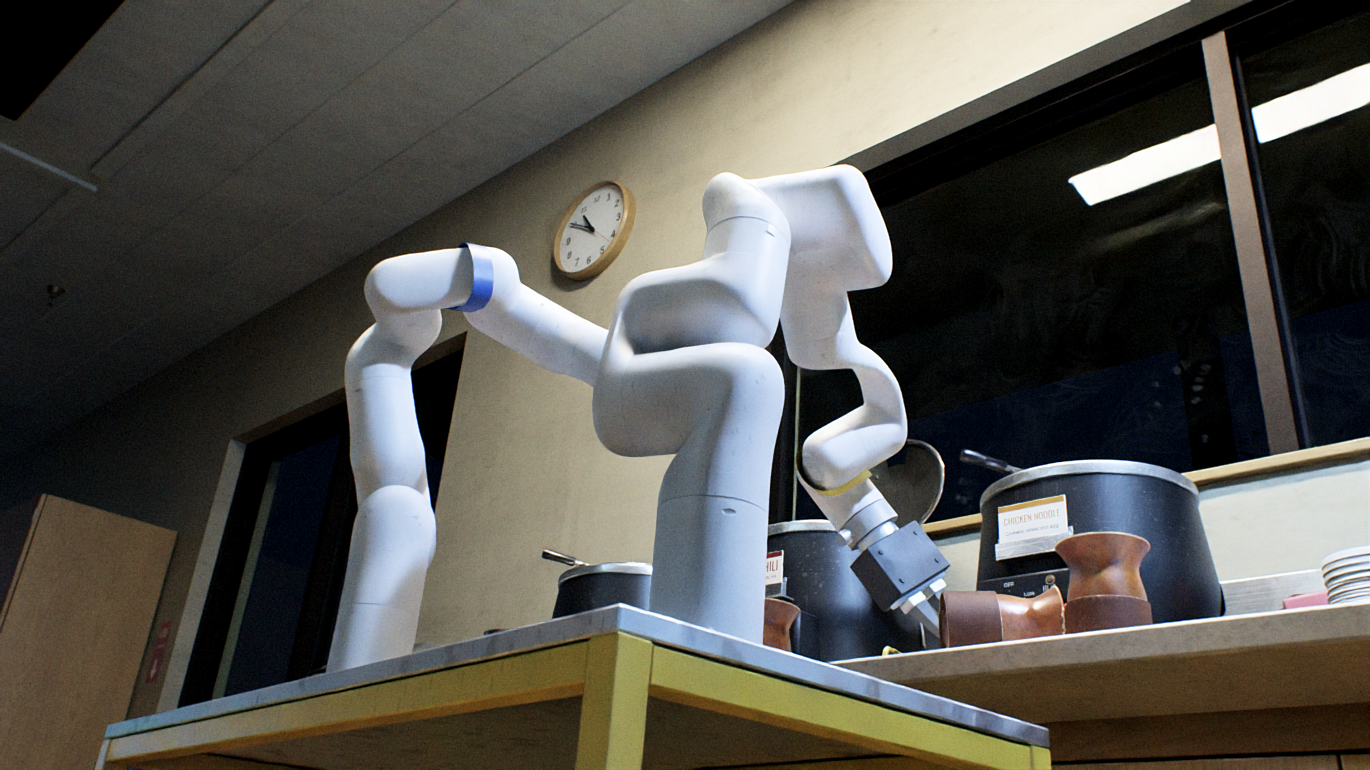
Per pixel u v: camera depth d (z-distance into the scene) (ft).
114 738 4.160
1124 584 3.896
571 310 11.331
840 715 2.432
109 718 14.772
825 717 2.398
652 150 11.409
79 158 13.823
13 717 13.962
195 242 15.418
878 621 5.819
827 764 3.355
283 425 15.536
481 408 11.805
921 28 9.323
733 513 2.995
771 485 9.007
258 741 3.269
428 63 11.824
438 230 14.054
